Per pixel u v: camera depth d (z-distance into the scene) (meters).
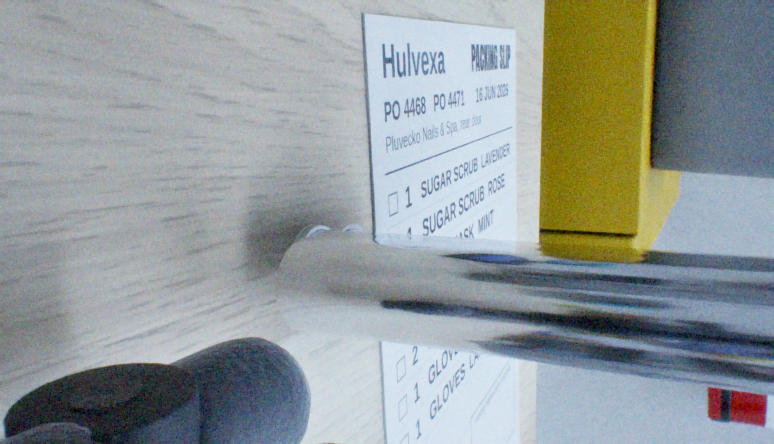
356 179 0.236
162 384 0.099
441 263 0.148
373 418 0.256
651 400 1.591
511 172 0.417
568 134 0.573
